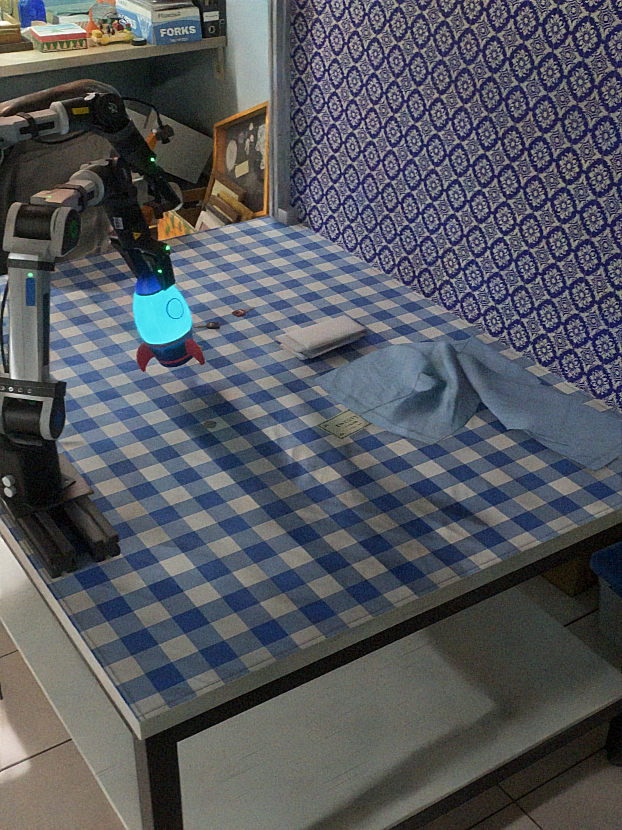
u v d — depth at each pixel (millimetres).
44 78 4605
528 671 2144
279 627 1524
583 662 2167
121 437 1934
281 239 2713
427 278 2411
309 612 1551
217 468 1856
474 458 1891
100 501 1771
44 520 1660
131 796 1879
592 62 1851
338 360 2185
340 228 2650
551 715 2048
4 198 2692
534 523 1735
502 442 1935
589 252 1979
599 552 2503
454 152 2216
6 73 3805
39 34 3933
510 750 1975
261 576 1617
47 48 3943
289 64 2634
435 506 1770
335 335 2209
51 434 1644
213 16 4144
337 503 1774
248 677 1452
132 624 1526
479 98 2110
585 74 1871
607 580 2447
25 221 1613
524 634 2233
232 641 1499
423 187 2333
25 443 1661
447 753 1968
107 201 1850
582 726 2063
